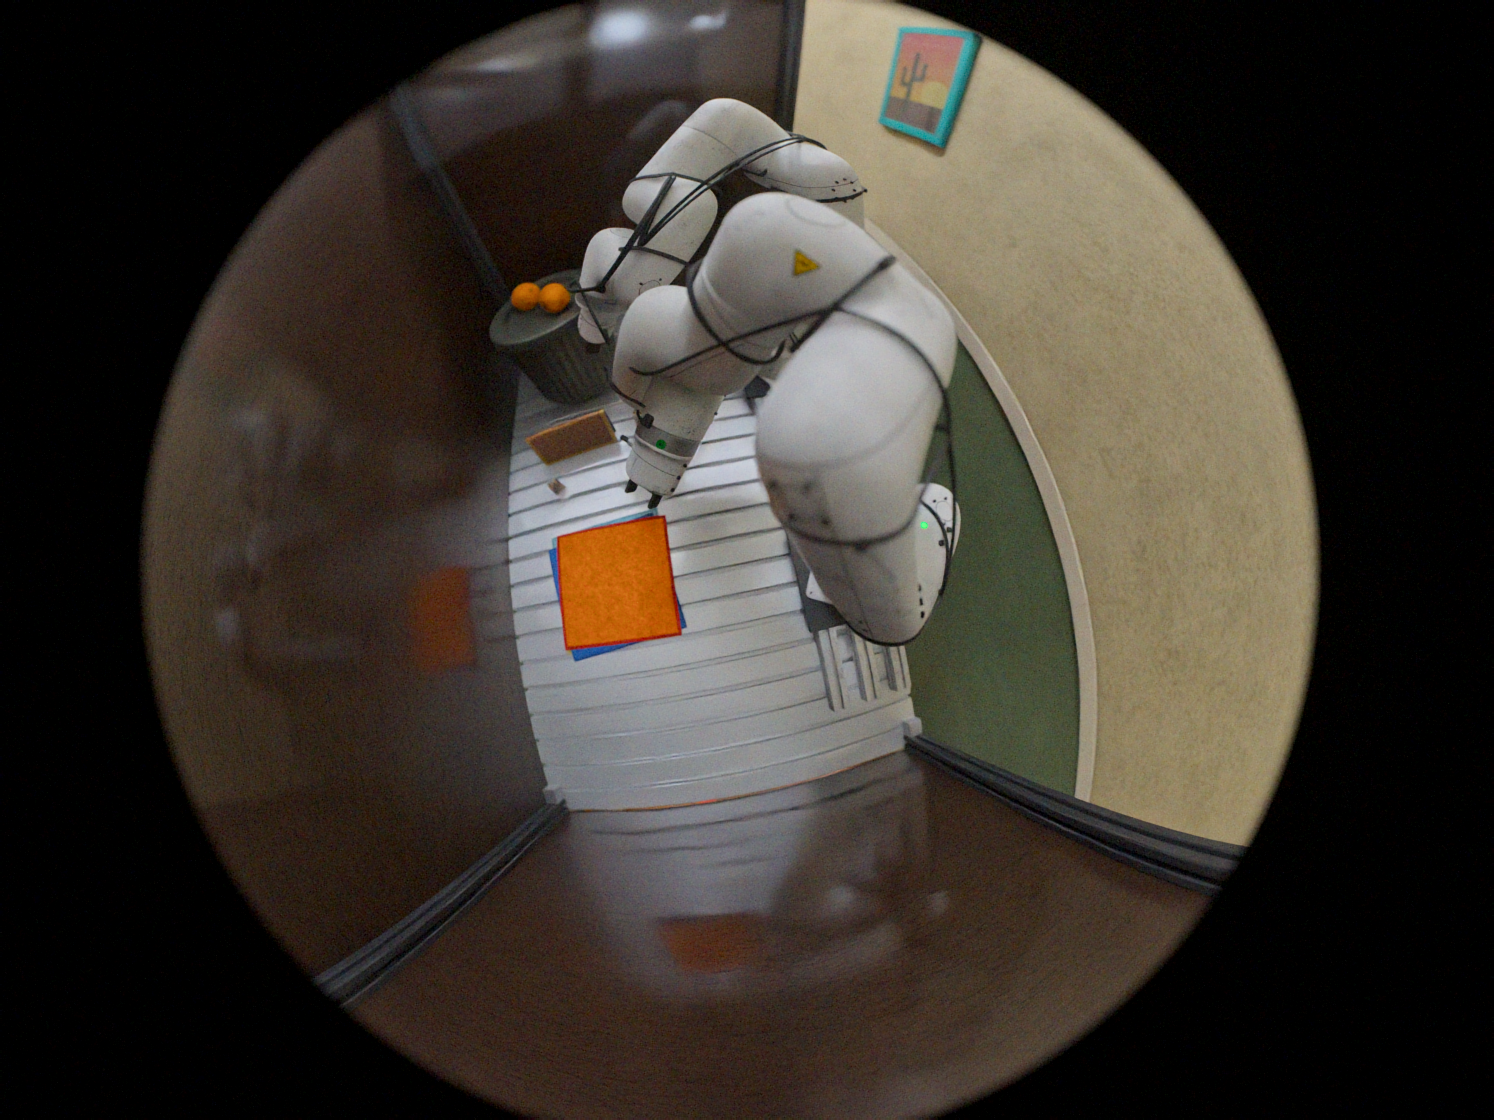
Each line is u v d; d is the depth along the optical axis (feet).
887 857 0.832
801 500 0.451
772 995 0.351
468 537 1.517
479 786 1.086
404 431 1.009
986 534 2.194
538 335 1.389
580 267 1.793
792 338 1.650
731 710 1.764
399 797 0.627
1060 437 1.277
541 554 1.973
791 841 1.118
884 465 0.379
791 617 1.868
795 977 0.405
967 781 1.070
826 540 0.494
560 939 0.546
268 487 0.314
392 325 0.771
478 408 1.649
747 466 2.046
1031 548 1.733
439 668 1.111
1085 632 1.272
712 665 1.813
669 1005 0.327
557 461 2.048
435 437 1.247
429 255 0.831
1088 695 1.206
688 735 1.734
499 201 0.950
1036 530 1.660
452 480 1.402
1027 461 1.609
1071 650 1.407
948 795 1.063
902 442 0.377
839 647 1.833
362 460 0.764
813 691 1.784
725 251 0.421
